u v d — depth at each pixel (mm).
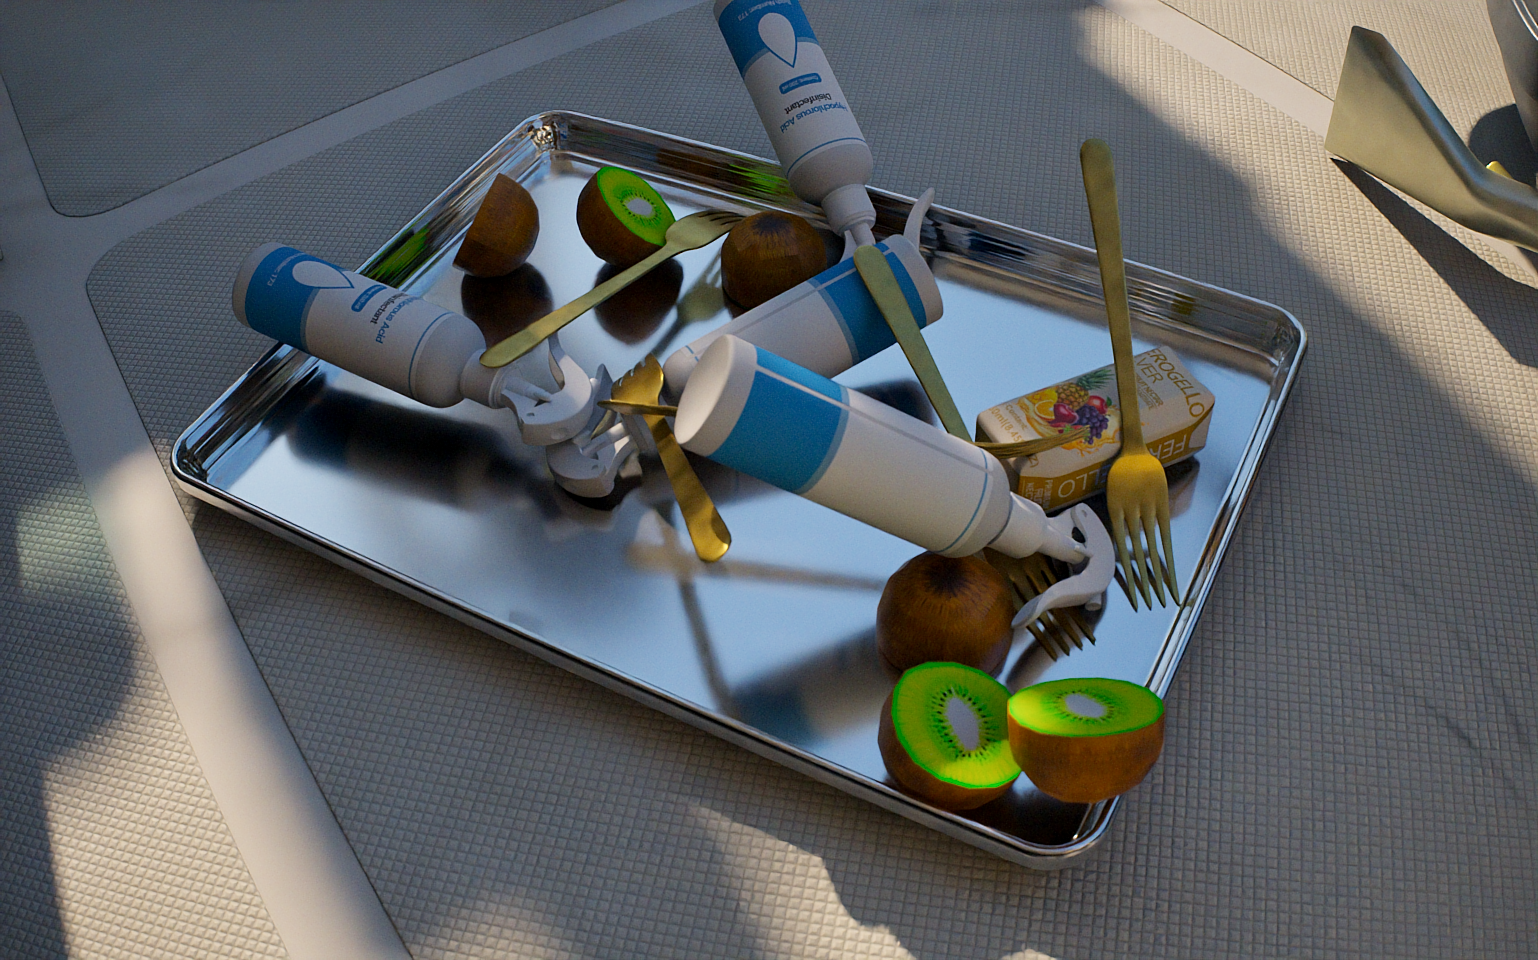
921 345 623
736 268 712
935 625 550
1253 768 528
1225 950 479
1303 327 656
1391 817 508
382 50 936
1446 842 498
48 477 676
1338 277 719
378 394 698
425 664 586
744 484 642
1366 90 717
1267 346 678
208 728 571
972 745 507
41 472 679
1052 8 920
